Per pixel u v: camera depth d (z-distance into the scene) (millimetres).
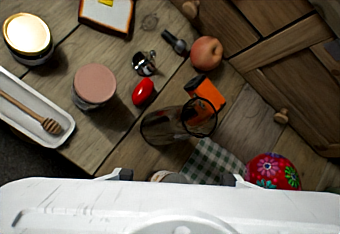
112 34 564
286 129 746
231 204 128
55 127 475
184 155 603
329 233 112
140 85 547
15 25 432
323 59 514
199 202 128
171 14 636
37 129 484
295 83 617
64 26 529
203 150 625
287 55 558
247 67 656
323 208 129
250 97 707
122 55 571
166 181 463
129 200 127
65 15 532
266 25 528
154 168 569
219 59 596
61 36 524
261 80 665
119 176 186
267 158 589
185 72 633
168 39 608
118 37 573
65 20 531
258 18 526
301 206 130
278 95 673
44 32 449
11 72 480
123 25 555
